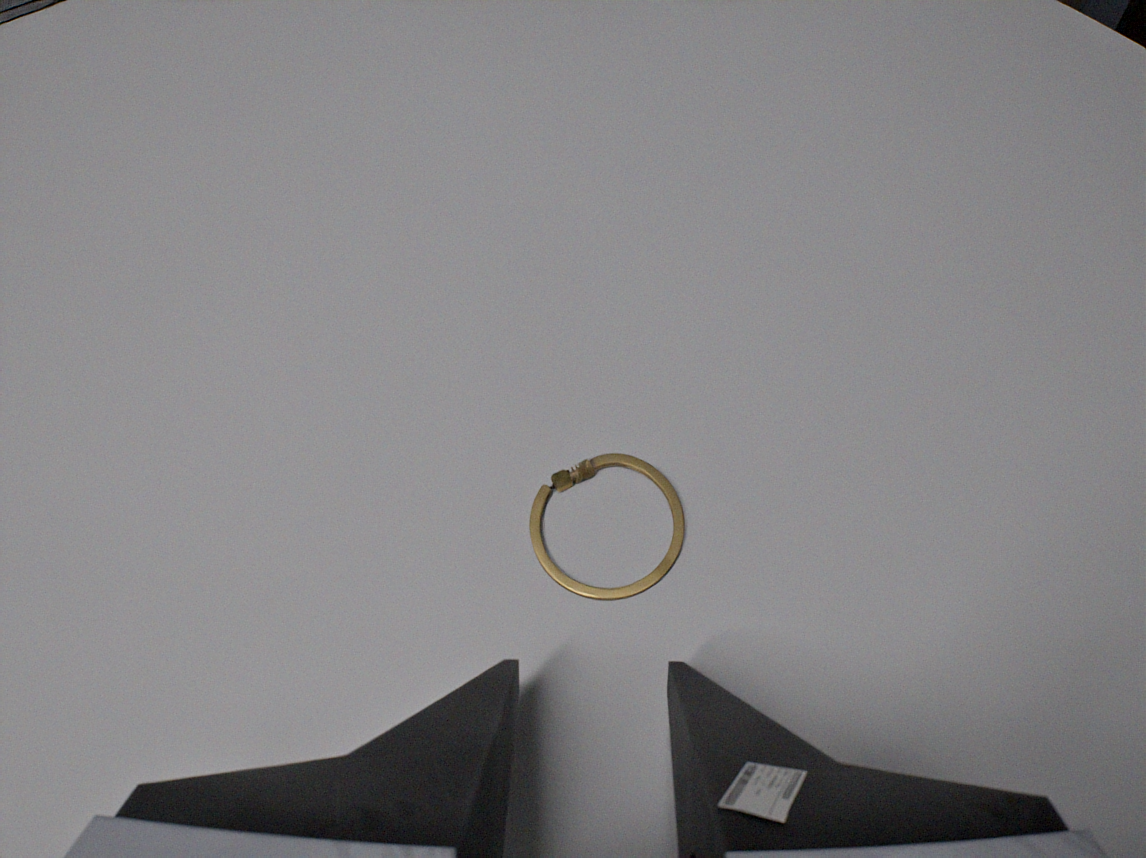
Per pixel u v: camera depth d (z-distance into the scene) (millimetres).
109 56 256
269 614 166
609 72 234
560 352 191
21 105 249
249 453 183
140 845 71
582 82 233
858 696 152
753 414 181
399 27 250
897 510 169
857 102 225
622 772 149
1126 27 768
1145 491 167
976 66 231
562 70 236
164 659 162
